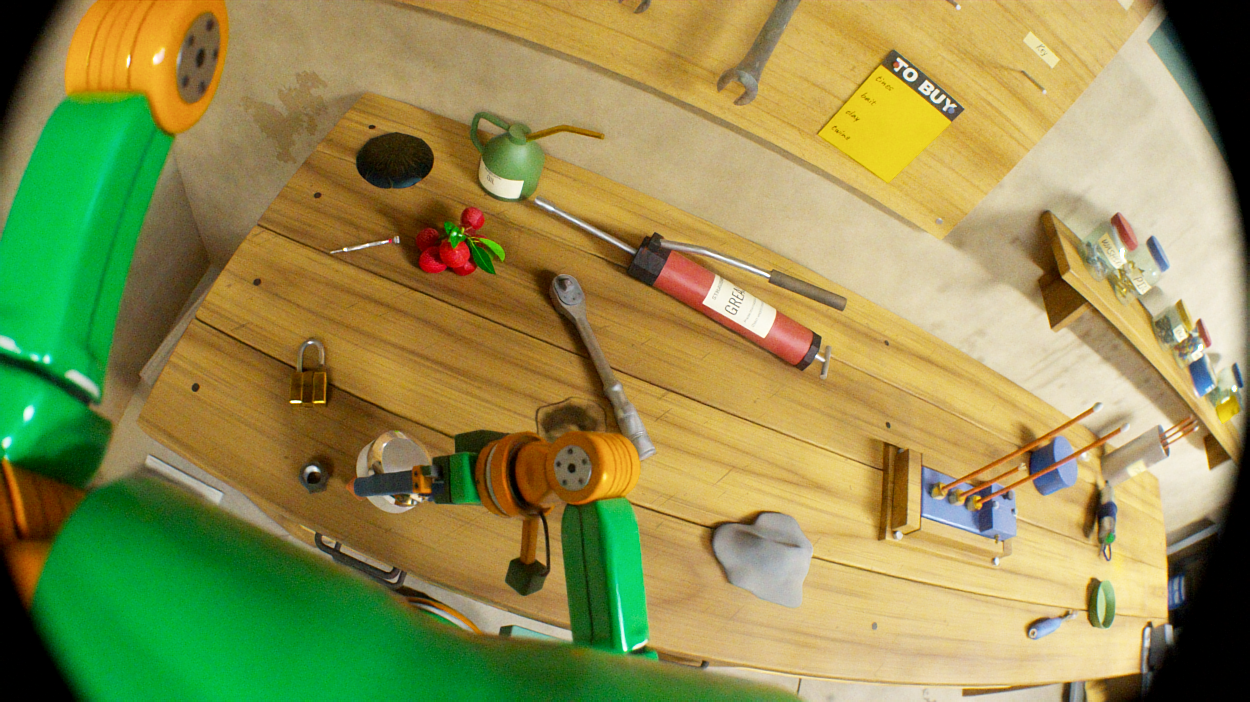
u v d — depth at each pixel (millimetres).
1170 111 457
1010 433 942
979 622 712
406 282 709
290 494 540
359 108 829
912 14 535
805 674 618
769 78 674
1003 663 685
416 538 566
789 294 906
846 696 1429
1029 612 750
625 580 378
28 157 585
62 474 137
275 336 617
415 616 146
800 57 636
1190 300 671
